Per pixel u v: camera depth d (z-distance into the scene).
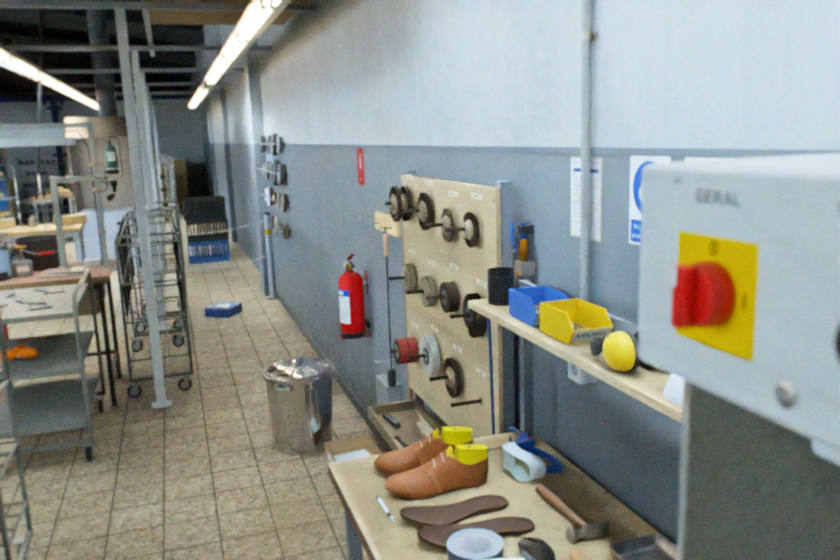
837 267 0.365
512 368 2.442
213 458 4.314
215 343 6.756
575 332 1.712
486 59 2.523
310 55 5.422
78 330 4.136
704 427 0.559
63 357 4.390
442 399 2.993
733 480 0.577
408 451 2.106
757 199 0.411
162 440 4.601
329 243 5.404
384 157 3.822
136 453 4.422
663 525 1.803
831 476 0.609
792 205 0.388
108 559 3.304
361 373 4.803
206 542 3.414
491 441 2.297
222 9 4.878
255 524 3.558
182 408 5.140
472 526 1.794
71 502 3.844
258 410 5.050
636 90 1.743
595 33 1.867
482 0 2.509
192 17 5.579
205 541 3.423
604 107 1.876
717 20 1.471
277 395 4.245
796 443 0.591
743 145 1.436
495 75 2.467
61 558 3.325
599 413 2.038
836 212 0.363
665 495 1.784
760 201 0.409
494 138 2.521
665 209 0.488
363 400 4.821
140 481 4.054
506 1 2.340
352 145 4.439
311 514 3.633
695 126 1.561
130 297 6.055
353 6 4.130
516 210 2.412
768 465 0.586
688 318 0.443
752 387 0.428
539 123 2.209
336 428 4.691
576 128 2.013
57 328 7.523
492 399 2.381
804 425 0.394
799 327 0.391
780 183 0.394
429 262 2.985
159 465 4.246
